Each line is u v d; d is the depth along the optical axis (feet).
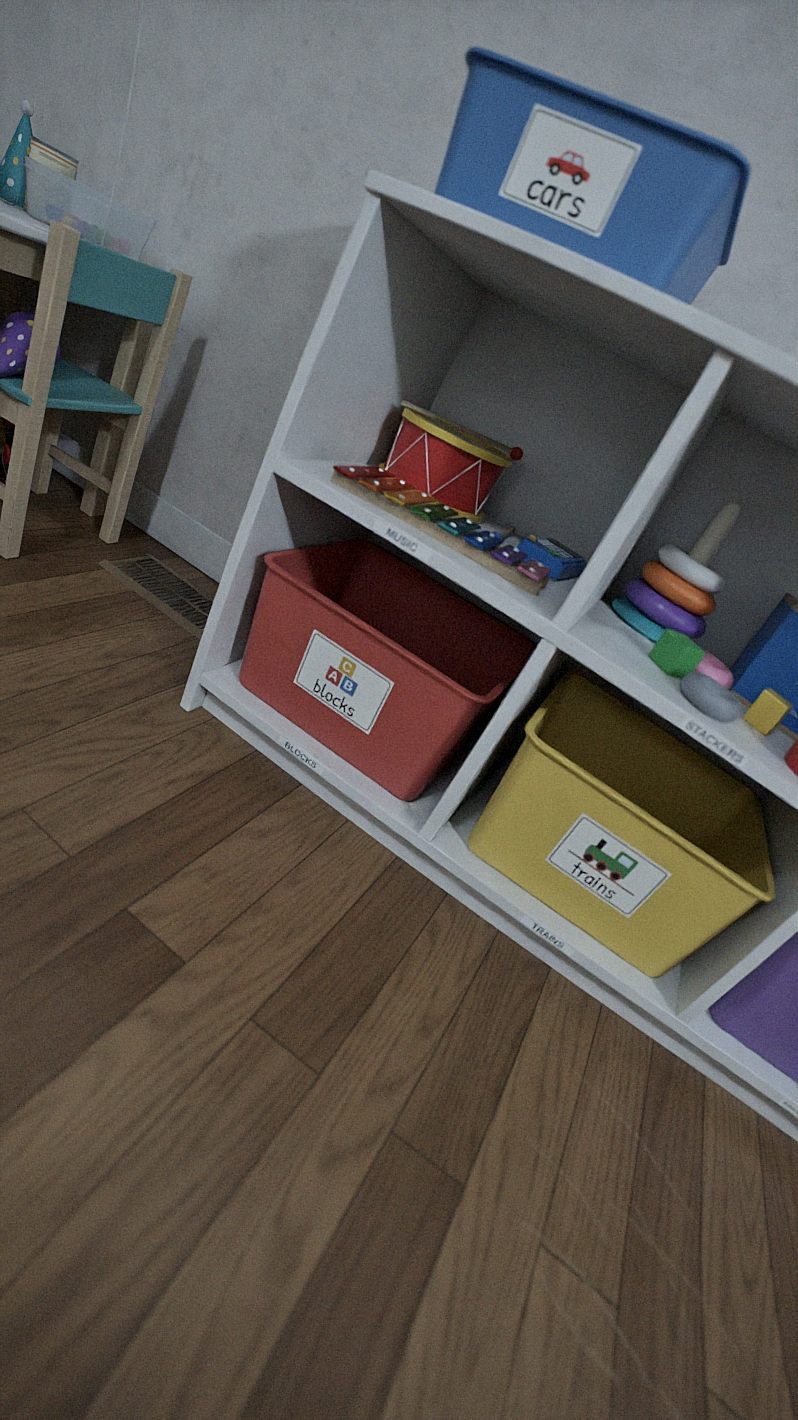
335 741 2.764
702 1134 2.193
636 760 3.118
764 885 2.219
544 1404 1.362
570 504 3.024
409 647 3.463
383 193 1.872
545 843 2.460
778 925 2.067
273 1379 1.209
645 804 3.153
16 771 2.220
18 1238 1.215
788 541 2.646
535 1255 1.618
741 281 2.481
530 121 1.744
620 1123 2.096
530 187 1.816
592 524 3.007
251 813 2.610
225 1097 1.644
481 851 2.612
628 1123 2.109
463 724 2.484
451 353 2.986
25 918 1.797
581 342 2.767
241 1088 1.684
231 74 3.127
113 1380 1.120
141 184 3.560
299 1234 1.440
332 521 3.049
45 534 3.705
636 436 2.796
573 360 2.808
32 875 1.923
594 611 2.542
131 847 2.197
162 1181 1.410
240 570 2.624
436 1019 2.166
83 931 1.855
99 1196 1.331
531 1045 2.236
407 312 2.452
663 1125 2.160
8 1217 1.234
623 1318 1.575
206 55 3.154
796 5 2.169
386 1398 1.258
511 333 2.886
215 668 2.931
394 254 2.144
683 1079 2.384
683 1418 1.458
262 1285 1.325
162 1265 1.280
